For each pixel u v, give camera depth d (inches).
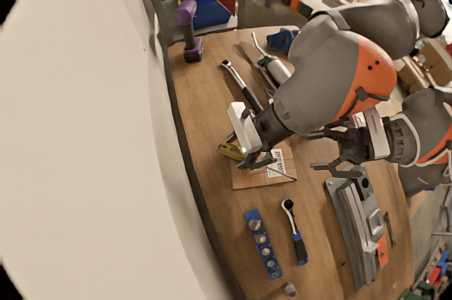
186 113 17.21
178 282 3.93
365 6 4.34
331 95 6.38
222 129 16.53
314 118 7.81
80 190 2.10
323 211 13.49
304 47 6.07
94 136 3.04
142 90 7.64
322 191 14.23
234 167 14.97
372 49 4.38
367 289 9.18
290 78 8.30
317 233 12.72
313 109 7.44
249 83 18.80
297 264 11.67
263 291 10.72
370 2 4.28
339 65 5.32
